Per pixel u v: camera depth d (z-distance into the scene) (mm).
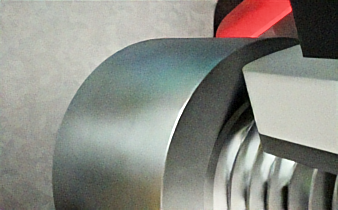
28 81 203
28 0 208
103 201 92
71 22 210
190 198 86
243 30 205
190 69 90
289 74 65
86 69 209
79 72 208
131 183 88
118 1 216
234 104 89
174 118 86
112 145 92
